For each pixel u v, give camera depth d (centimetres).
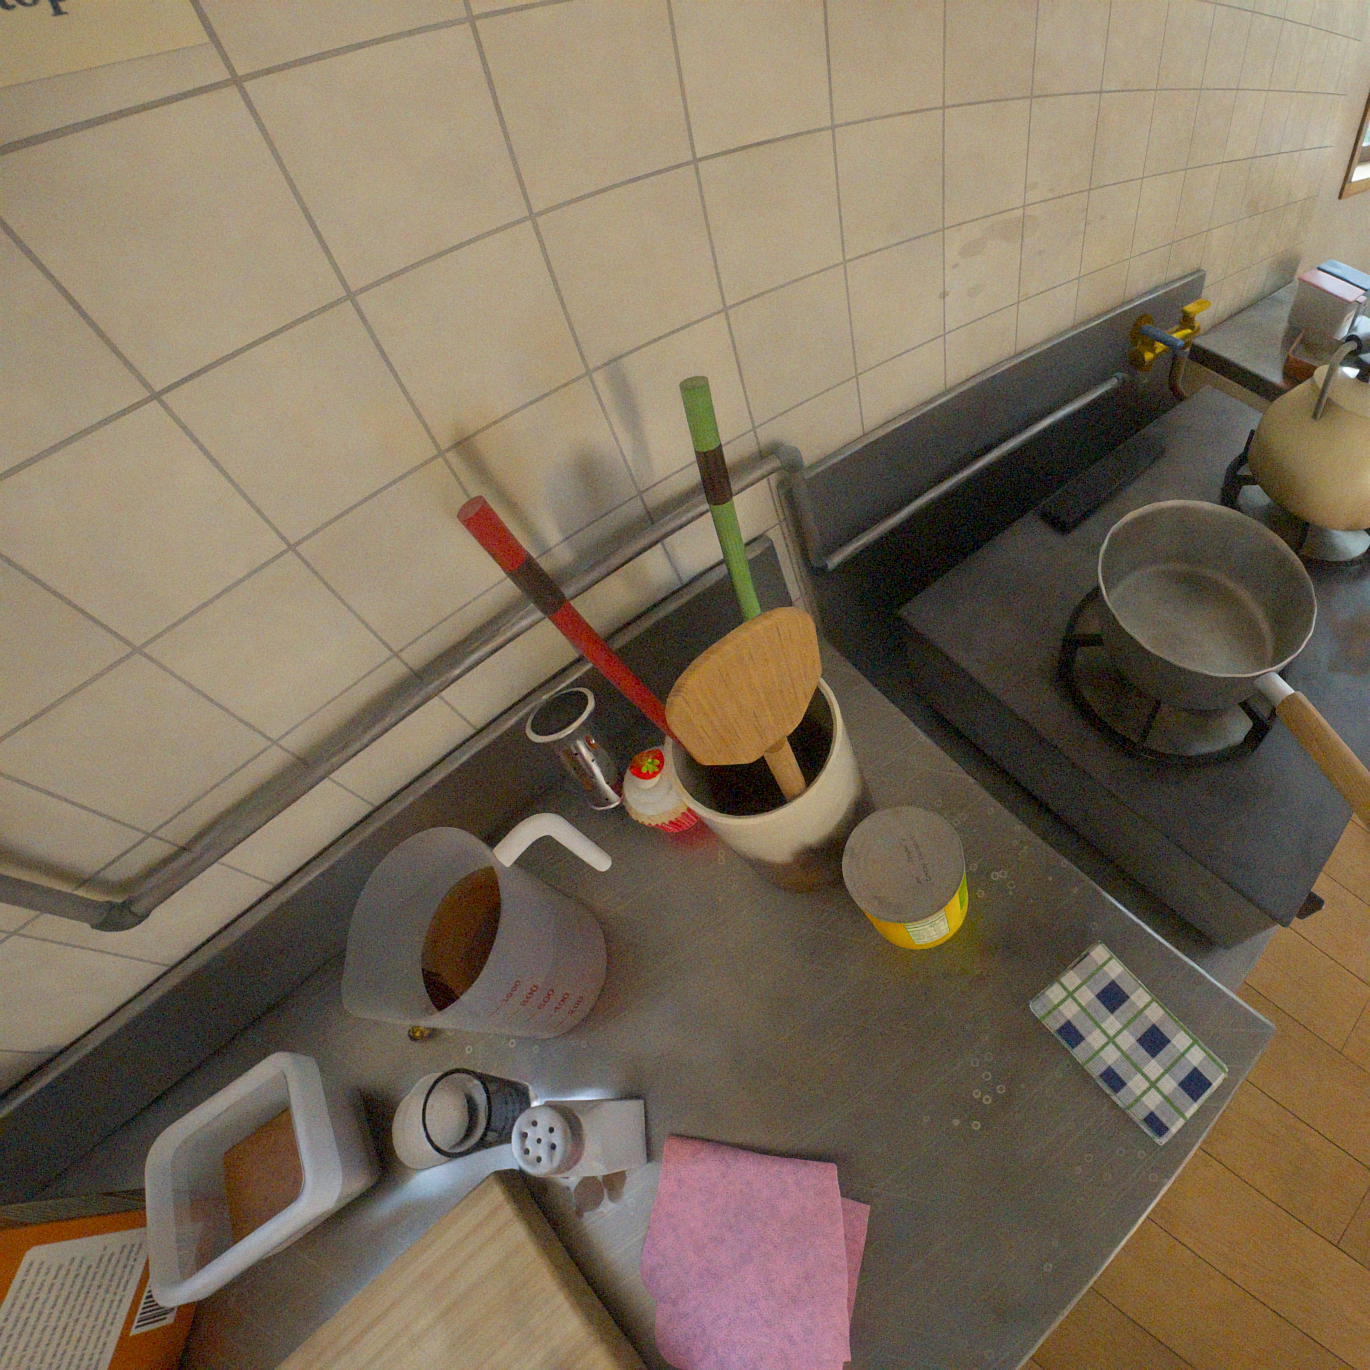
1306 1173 86.4
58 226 10.9
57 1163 17.6
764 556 54.4
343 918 32.9
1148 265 79.1
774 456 47.9
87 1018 19.1
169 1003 22.6
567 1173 24.4
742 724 23.5
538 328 30.4
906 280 51.2
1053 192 57.9
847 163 40.1
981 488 76.6
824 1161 31.9
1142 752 54.5
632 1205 27.9
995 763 72.2
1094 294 73.7
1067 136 54.4
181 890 22.9
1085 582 68.0
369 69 16.8
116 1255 14.3
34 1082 16.4
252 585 22.5
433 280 24.2
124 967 20.6
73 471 14.0
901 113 40.6
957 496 73.6
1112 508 75.7
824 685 38.2
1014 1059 37.5
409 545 29.7
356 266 20.8
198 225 14.6
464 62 19.7
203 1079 24.7
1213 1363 65.5
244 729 24.3
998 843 47.9
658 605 48.9
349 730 30.4
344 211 19.1
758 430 48.2
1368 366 61.5
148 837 20.7
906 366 57.3
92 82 9.9
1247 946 59.6
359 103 17.3
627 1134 29.0
